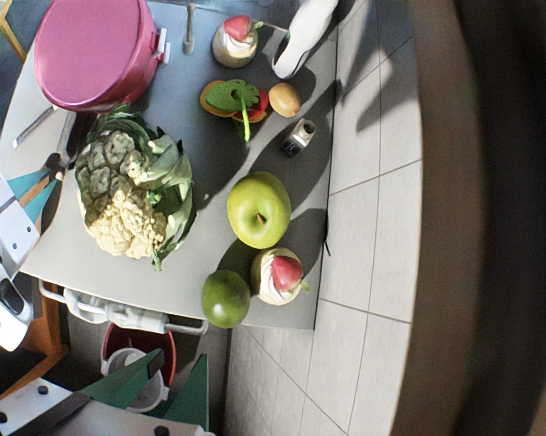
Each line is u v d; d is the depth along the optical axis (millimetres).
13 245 204
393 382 282
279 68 489
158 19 458
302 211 505
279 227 399
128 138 310
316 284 501
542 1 95
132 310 515
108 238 305
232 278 401
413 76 321
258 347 797
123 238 299
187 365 1215
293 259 431
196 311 441
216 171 469
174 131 454
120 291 408
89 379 1063
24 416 67
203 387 164
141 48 285
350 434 330
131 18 269
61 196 389
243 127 488
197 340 1241
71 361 1045
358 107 454
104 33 264
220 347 1267
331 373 412
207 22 485
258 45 509
